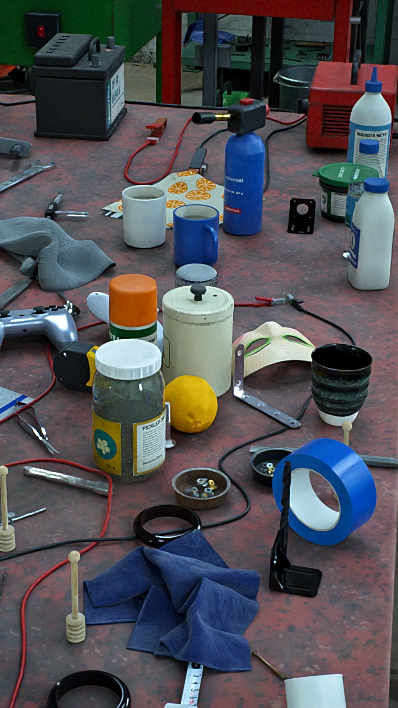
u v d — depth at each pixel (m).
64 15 4.371
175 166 2.703
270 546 1.464
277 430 1.704
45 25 4.355
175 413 1.656
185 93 6.508
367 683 1.259
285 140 2.884
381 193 2.064
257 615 1.351
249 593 1.371
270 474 1.587
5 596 1.373
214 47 4.913
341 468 1.417
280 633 1.325
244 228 2.336
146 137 2.886
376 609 1.364
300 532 1.480
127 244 2.291
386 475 1.607
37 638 1.312
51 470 1.604
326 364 1.733
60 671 1.267
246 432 1.698
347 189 2.375
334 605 1.369
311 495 1.504
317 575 1.412
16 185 2.576
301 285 2.144
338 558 1.446
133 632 1.319
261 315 2.033
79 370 1.775
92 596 1.361
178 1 4.429
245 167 2.282
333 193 2.392
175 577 1.335
